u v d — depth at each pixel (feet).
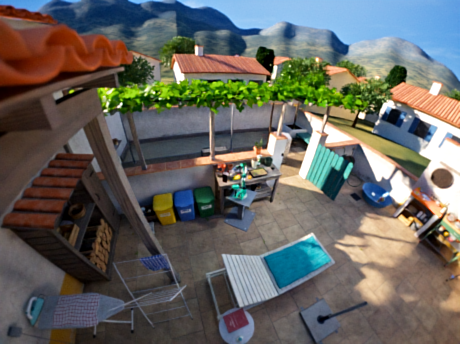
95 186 7.038
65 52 0.769
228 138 20.298
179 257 8.019
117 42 1.599
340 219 10.919
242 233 9.697
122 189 3.185
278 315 6.036
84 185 6.089
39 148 1.074
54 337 3.027
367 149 14.346
